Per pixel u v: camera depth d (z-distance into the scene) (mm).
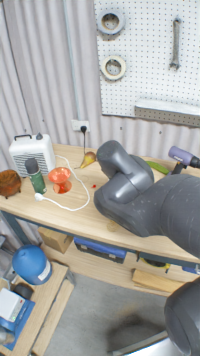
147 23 643
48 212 911
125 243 766
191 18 558
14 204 962
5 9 722
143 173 490
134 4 597
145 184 494
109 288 1438
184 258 702
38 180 926
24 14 761
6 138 1056
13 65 947
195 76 730
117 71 848
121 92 918
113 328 1203
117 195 491
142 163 507
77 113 1095
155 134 1046
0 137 1026
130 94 910
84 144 1228
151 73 799
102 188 519
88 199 943
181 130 966
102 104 1002
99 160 527
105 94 955
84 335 1178
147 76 816
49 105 1163
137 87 872
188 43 641
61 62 932
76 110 1109
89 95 1021
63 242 1440
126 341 1120
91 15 704
